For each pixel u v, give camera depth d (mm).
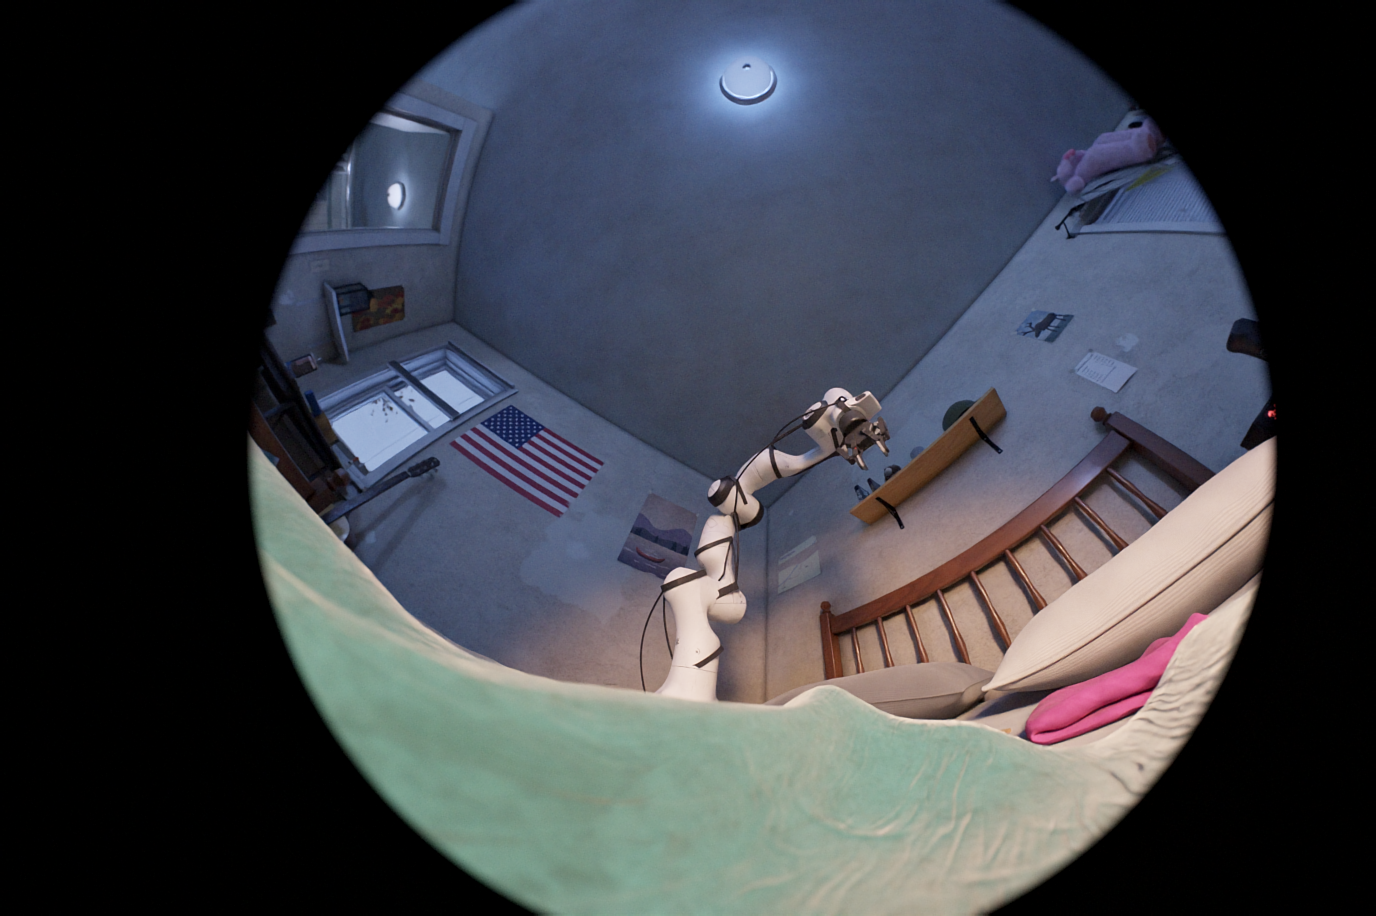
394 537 470
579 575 1023
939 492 978
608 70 455
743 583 1622
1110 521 351
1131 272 338
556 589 903
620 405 1801
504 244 1016
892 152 787
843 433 581
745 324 1452
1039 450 641
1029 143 513
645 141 785
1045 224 775
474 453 975
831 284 1287
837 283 1281
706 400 1762
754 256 1216
